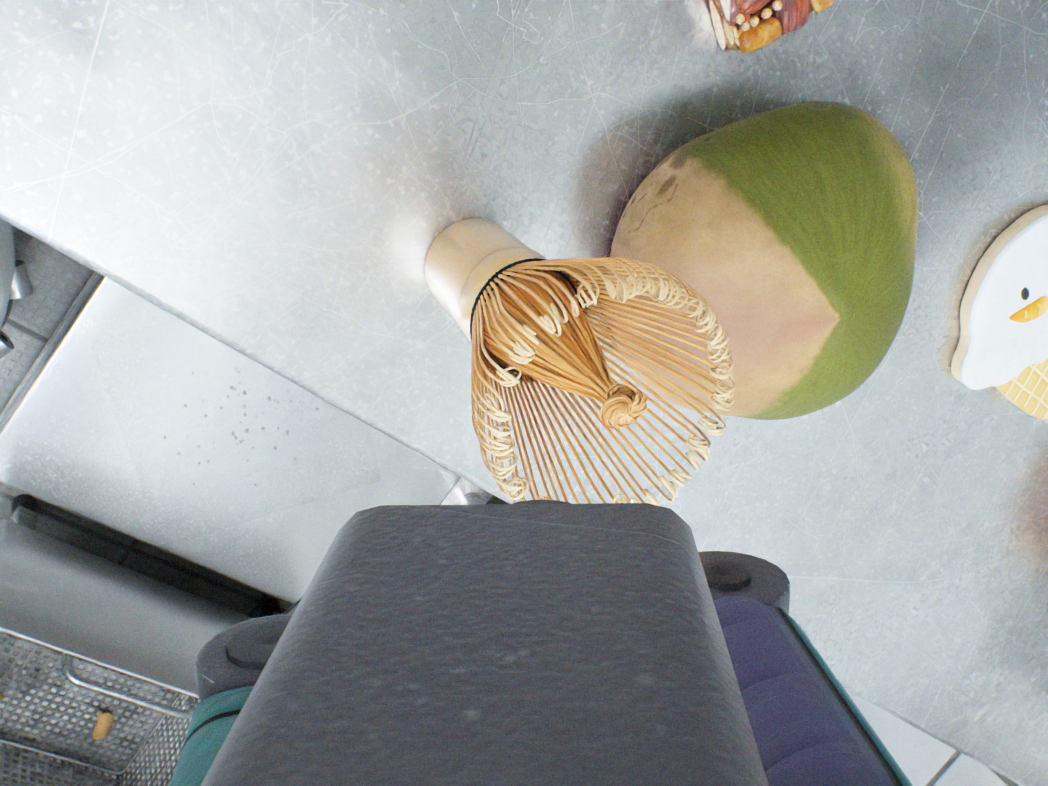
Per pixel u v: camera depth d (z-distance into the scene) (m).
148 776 1.295
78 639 0.982
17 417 1.055
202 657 0.088
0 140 0.231
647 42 0.284
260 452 1.184
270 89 0.250
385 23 0.254
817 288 0.274
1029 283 0.375
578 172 0.293
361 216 0.274
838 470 0.391
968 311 0.375
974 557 0.452
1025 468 0.439
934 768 0.799
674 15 0.284
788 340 0.282
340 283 0.279
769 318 0.278
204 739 0.076
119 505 1.142
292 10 0.244
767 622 0.078
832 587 0.420
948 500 0.427
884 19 0.313
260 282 0.270
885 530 0.418
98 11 0.228
